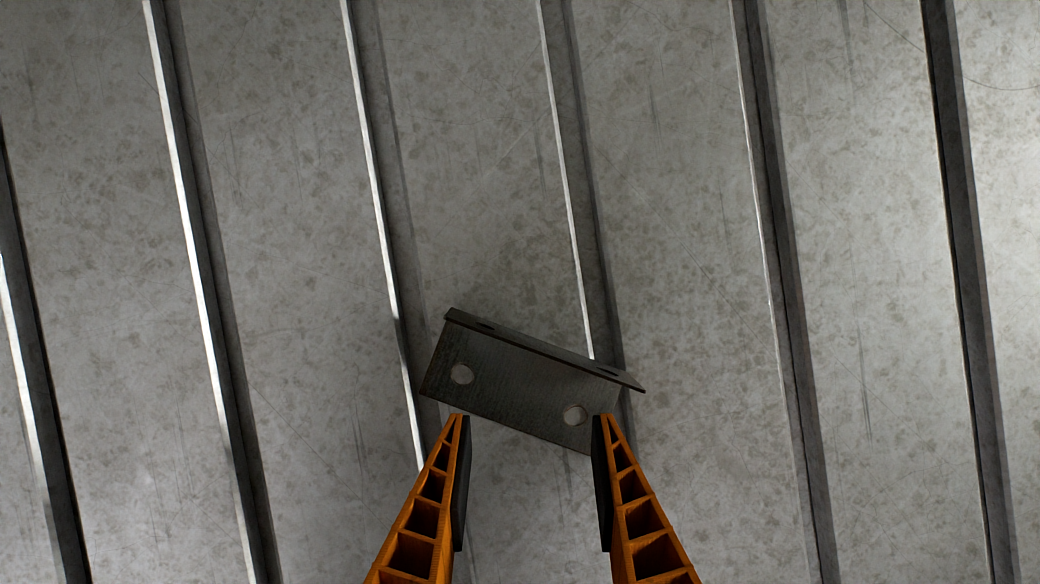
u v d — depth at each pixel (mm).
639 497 149
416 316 219
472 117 204
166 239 204
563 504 211
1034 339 212
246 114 203
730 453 212
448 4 203
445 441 160
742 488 212
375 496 210
